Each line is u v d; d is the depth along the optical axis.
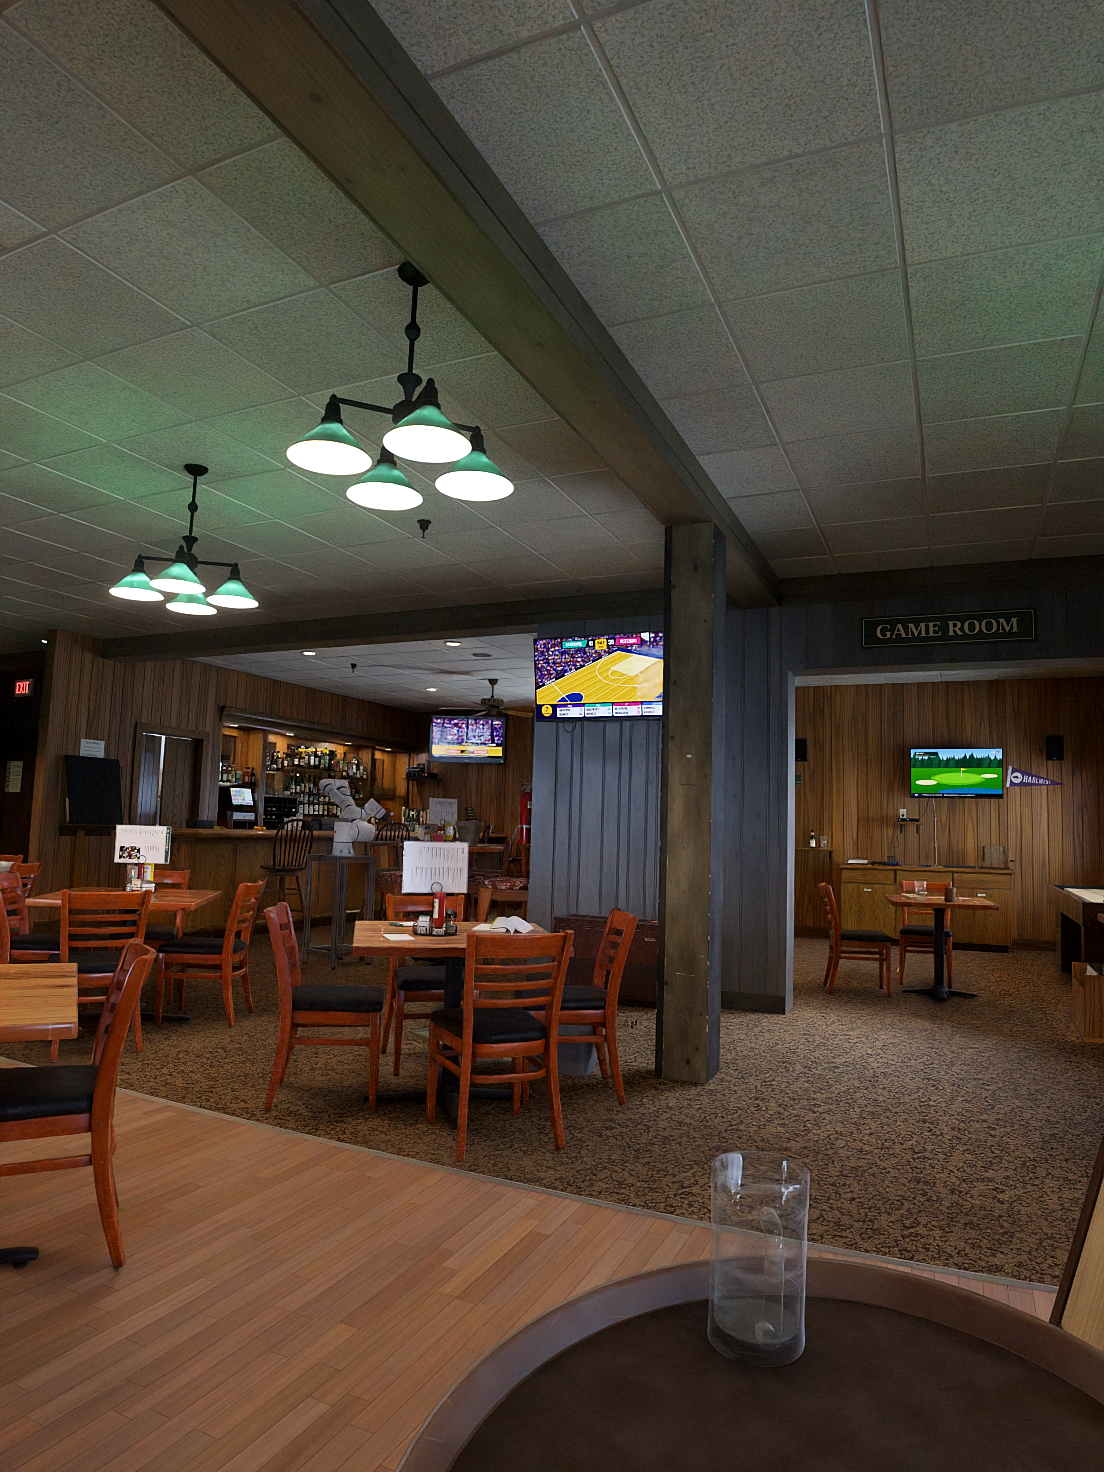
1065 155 2.235
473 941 3.265
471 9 1.894
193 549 6.052
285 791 12.265
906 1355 0.710
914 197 2.440
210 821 8.915
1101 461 4.127
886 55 1.967
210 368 3.557
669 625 4.664
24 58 2.013
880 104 2.121
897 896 7.087
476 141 2.301
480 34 1.961
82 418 4.027
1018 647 5.641
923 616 5.888
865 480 4.511
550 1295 2.295
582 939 6.370
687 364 3.436
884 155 2.286
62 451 4.407
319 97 1.909
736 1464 0.579
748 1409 0.640
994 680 10.094
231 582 4.552
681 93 2.117
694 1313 0.777
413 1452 0.551
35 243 2.740
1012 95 2.054
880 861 10.315
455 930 3.911
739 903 6.225
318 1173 3.057
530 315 2.775
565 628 7.026
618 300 3.023
